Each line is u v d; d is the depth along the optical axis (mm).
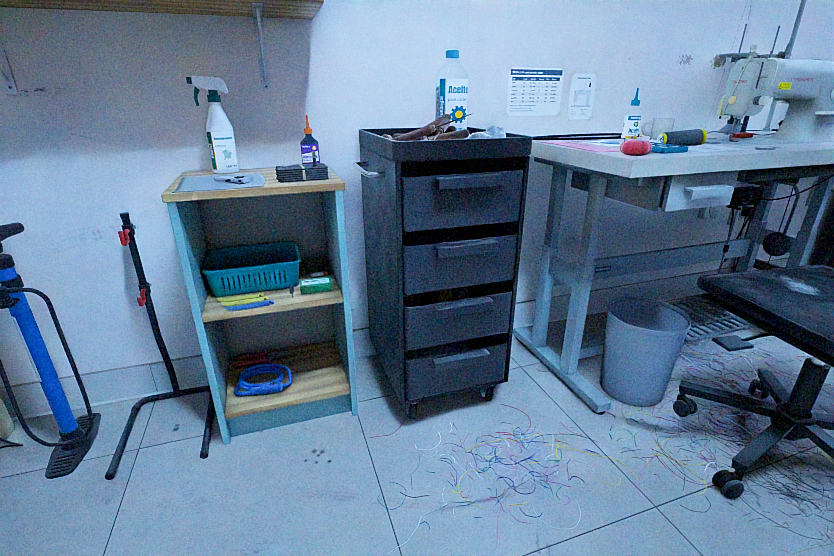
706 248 1682
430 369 1168
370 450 1166
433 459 1137
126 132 1109
